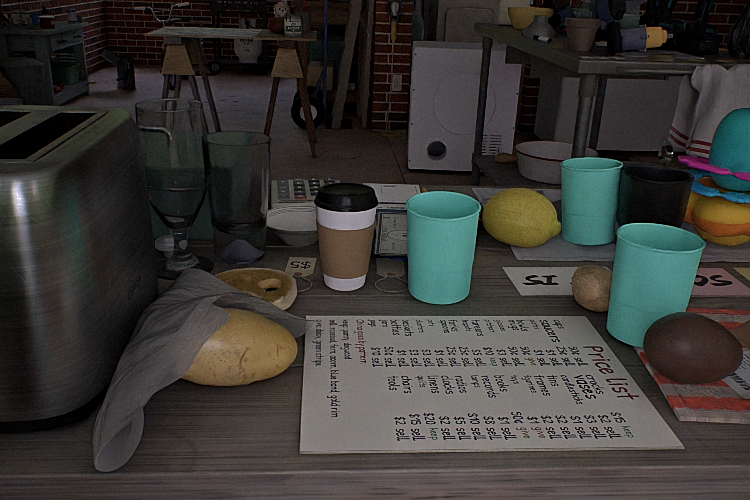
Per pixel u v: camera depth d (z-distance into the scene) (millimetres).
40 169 460
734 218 843
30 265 460
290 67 4259
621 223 868
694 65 2022
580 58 2070
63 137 538
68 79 5972
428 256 703
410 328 672
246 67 8330
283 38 4160
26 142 557
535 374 602
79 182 488
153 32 4208
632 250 623
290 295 704
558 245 898
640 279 624
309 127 4412
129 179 596
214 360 534
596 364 621
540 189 1133
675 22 2473
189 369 536
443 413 544
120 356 566
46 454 486
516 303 737
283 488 482
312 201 967
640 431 531
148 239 659
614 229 899
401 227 896
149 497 478
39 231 457
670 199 821
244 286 719
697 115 2068
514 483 493
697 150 2047
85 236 495
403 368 604
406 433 519
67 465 476
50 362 485
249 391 567
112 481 471
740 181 865
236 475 476
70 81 5993
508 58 3309
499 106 4075
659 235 673
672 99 4694
